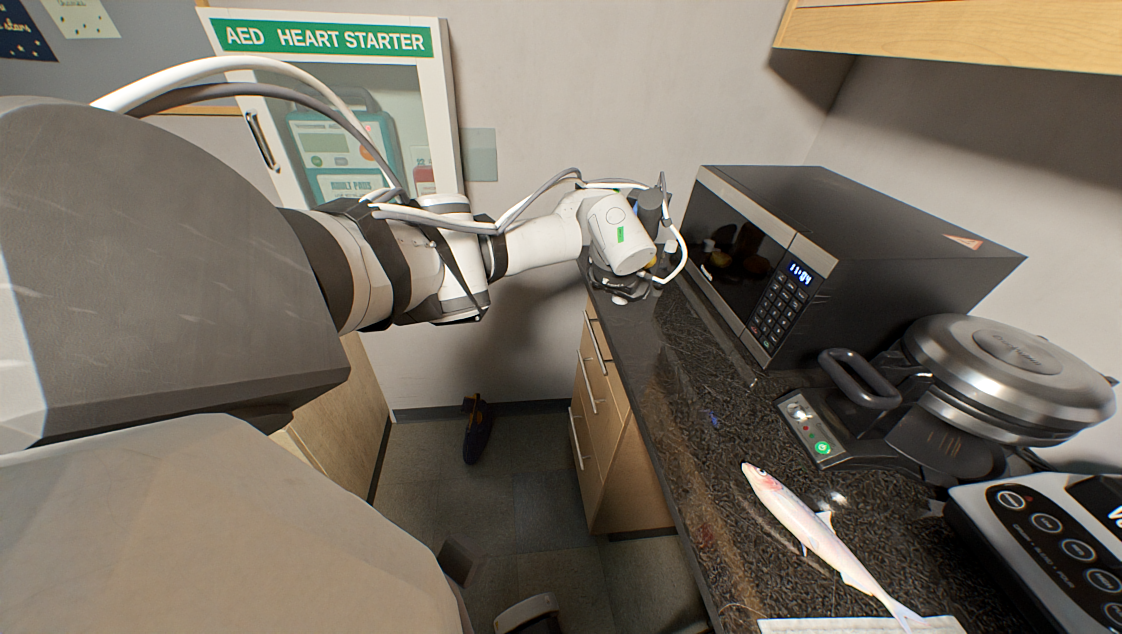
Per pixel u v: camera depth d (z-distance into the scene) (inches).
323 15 23.96
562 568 49.03
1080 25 14.27
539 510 54.81
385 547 3.07
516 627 38.51
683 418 25.69
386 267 10.20
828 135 38.33
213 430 2.89
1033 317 24.18
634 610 45.74
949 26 18.32
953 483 21.21
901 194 31.70
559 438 64.51
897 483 22.44
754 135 39.00
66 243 3.63
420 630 2.67
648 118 36.76
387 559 2.94
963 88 27.22
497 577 47.99
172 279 4.35
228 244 5.24
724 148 39.58
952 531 20.34
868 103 34.12
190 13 27.94
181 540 2.06
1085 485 16.95
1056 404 17.42
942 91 28.50
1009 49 16.24
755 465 23.07
